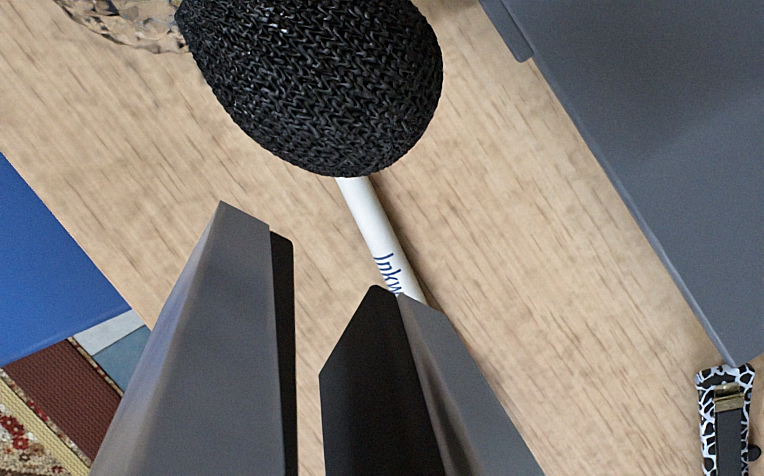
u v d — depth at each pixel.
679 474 0.403
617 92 0.308
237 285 0.052
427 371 0.058
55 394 1.240
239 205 0.342
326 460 0.060
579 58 0.303
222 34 0.192
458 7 0.320
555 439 0.392
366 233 0.341
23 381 1.229
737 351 0.351
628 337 0.375
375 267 0.356
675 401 0.388
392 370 0.057
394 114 0.195
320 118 0.193
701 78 0.308
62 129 0.327
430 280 0.359
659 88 0.309
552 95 0.334
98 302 0.691
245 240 0.061
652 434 0.394
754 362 0.383
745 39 0.304
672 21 0.300
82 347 1.220
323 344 0.367
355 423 0.058
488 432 0.051
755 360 0.383
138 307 0.356
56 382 1.233
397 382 0.056
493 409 0.056
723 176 0.322
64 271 0.680
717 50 0.305
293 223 0.347
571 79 0.306
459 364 0.061
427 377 0.058
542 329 0.371
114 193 0.338
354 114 0.192
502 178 0.345
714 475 0.393
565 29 0.299
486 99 0.333
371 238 0.341
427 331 0.064
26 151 0.329
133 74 0.321
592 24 0.299
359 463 0.055
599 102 0.309
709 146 0.318
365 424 0.057
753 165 0.322
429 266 0.357
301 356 0.369
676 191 0.324
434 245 0.354
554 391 0.383
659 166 0.319
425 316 0.068
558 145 0.341
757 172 0.323
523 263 0.359
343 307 0.361
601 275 0.363
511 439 0.052
